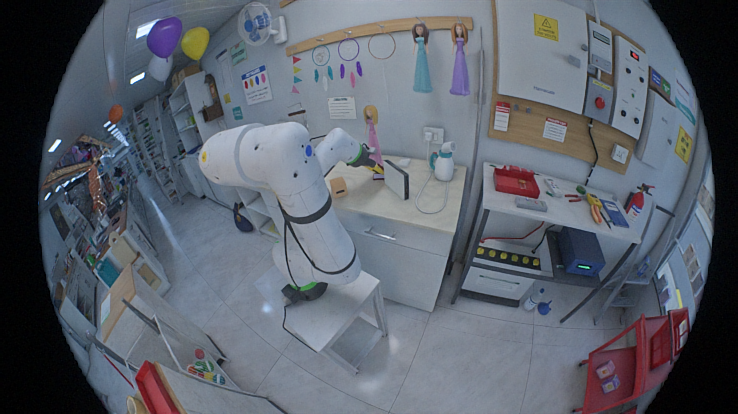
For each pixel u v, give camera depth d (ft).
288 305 2.218
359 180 3.595
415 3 2.265
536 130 2.635
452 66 2.747
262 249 6.218
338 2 2.622
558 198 2.420
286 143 0.943
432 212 2.721
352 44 3.131
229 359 3.216
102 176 7.969
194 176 8.770
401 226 2.822
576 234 2.730
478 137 3.077
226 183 1.151
